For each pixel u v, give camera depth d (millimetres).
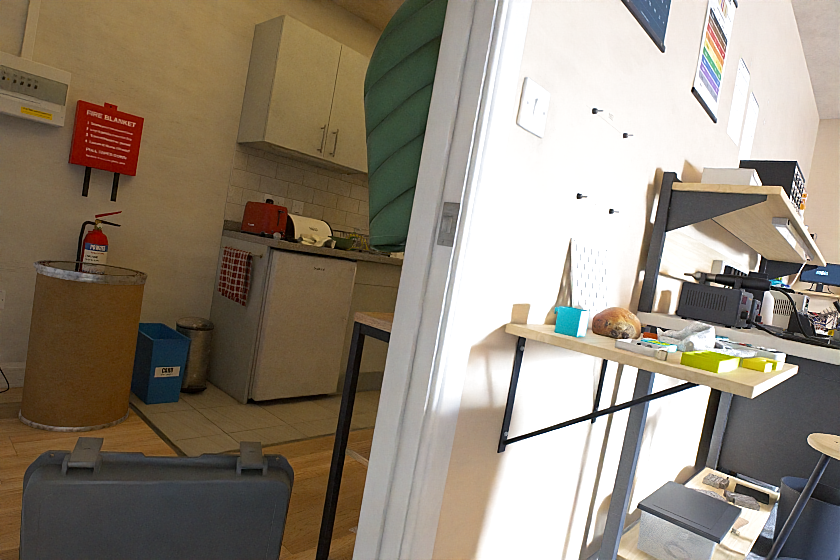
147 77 2596
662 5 1280
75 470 935
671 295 1723
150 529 983
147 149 2655
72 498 917
